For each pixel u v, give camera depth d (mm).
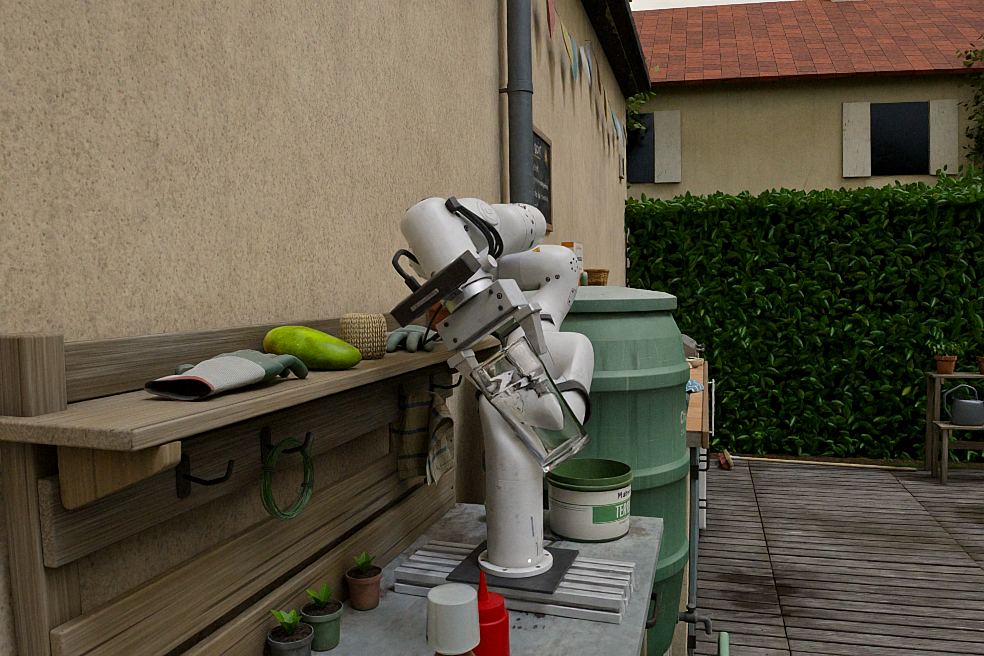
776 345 5611
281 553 976
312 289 1217
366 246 1411
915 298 5360
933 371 5277
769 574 3285
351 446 1351
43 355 636
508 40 2268
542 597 1096
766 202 5487
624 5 4057
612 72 5136
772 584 3172
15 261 679
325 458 1258
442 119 1814
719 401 5834
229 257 1002
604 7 4037
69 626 643
